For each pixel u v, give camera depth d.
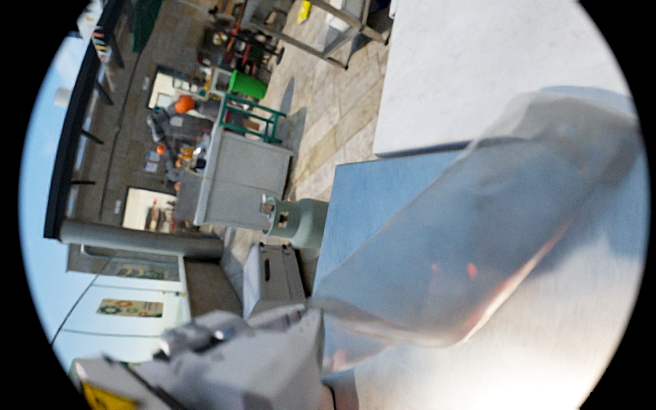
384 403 0.224
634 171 0.113
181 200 2.444
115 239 4.375
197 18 6.670
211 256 5.274
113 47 4.873
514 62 0.219
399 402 0.212
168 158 3.235
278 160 2.887
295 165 2.877
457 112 0.265
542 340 0.138
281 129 3.509
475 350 0.170
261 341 0.107
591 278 0.124
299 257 2.408
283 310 0.169
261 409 0.077
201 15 6.712
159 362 0.103
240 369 0.087
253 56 5.570
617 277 0.113
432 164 0.231
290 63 3.738
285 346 0.101
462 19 0.275
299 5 4.001
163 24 6.267
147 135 6.332
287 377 0.089
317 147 2.497
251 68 5.464
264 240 3.297
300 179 2.698
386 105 0.364
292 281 2.083
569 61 0.179
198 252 5.118
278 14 5.195
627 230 0.113
